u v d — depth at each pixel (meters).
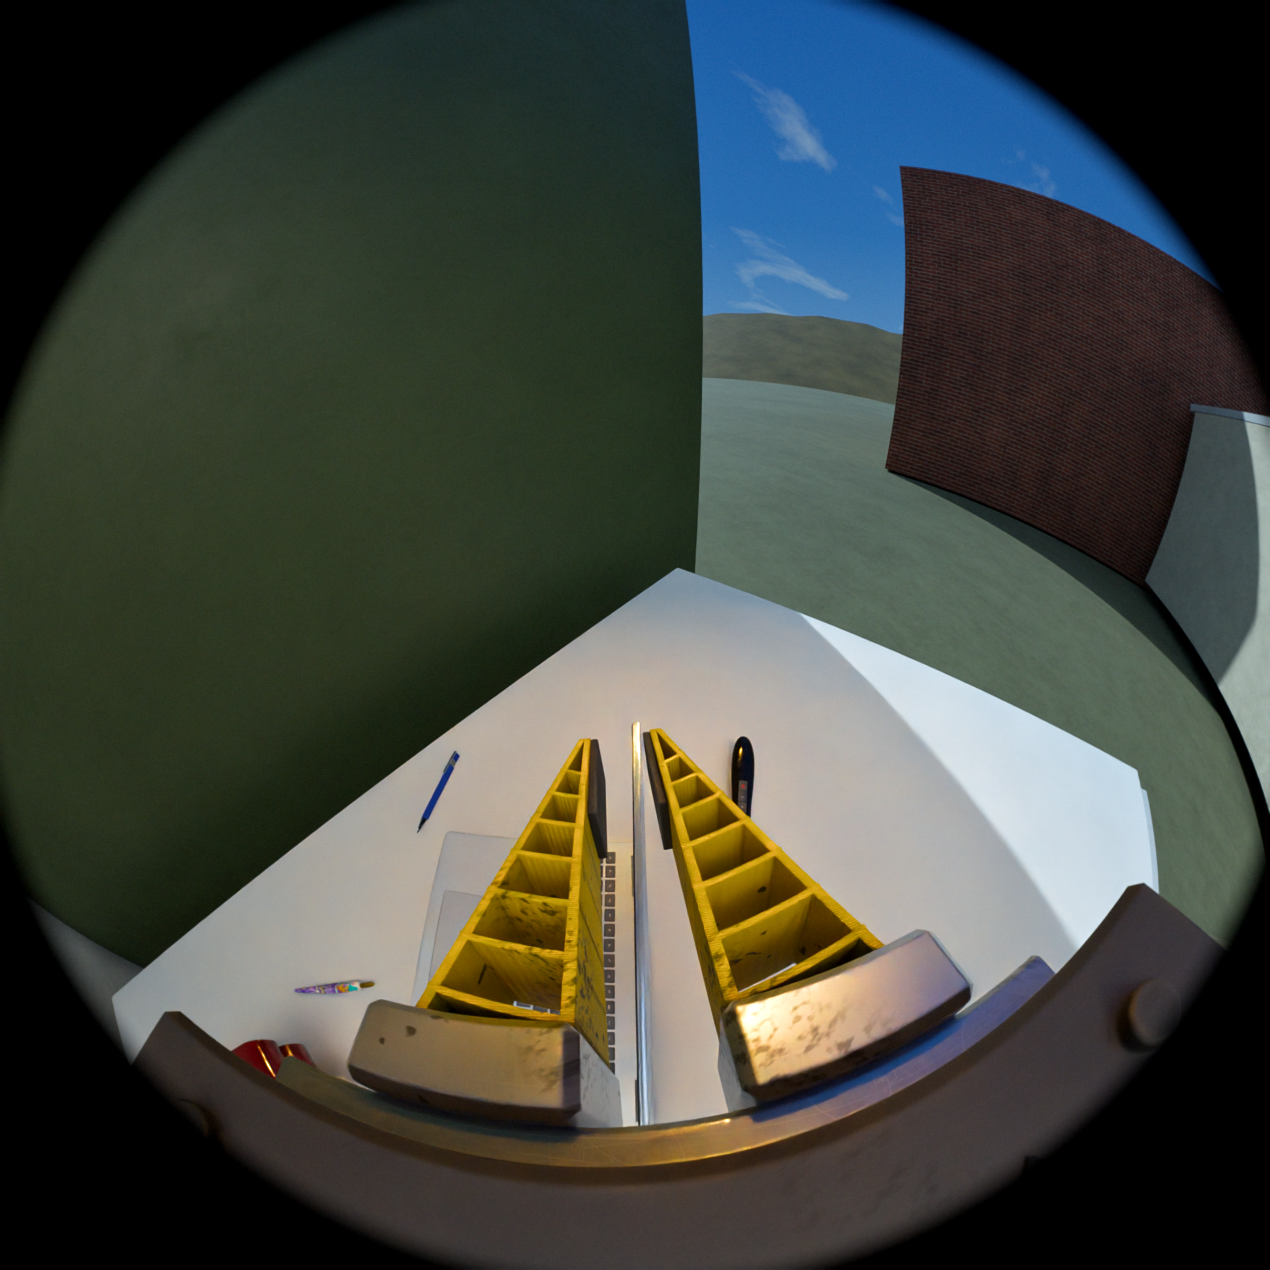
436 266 0.349
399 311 0.353
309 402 0.324
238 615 0.340
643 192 0.491
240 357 0.217
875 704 0.591
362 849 0.390
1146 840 0.203
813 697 0.615
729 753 0.538
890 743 0.523
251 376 0.243
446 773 0.497
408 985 0.259
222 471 0.263
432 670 0.653
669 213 0.567
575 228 0.459
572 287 0.531
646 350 0.738
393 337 0.369
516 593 0.751
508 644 0.784
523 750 0.547
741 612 0.815
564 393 0.640
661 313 0.715
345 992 0.222
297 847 0.366
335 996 0.217
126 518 0.162
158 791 0.236
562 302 0.535
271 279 0.190
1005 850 0.333
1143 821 0.233
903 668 0.656
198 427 0.212
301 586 0.412
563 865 0.055
